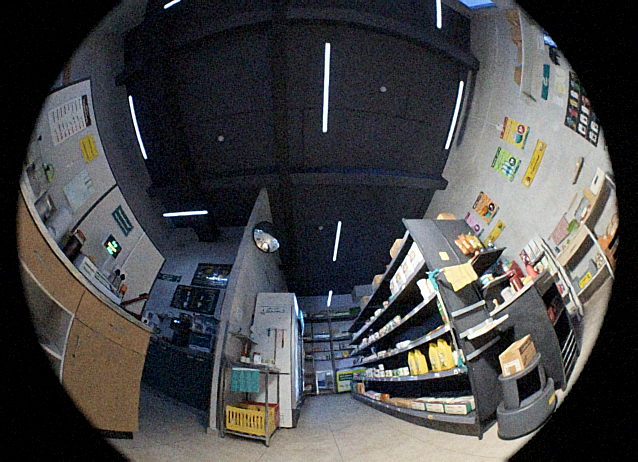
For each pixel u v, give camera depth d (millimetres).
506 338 557
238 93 2230
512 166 1528
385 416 1236
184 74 1723
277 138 2521
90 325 232
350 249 5142
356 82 2243
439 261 1178
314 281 6277
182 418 671
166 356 1373
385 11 1205
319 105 2527
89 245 505
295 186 3618
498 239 1975
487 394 358
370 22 1281
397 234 4825
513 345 401
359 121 2737
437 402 701
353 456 477
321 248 5031
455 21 934
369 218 4343
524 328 437
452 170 3092
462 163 2743
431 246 1301
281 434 936
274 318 2255
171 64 1268
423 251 1244
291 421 1184
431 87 2151
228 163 3117
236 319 1731
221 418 762
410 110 2533
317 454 550
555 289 375
